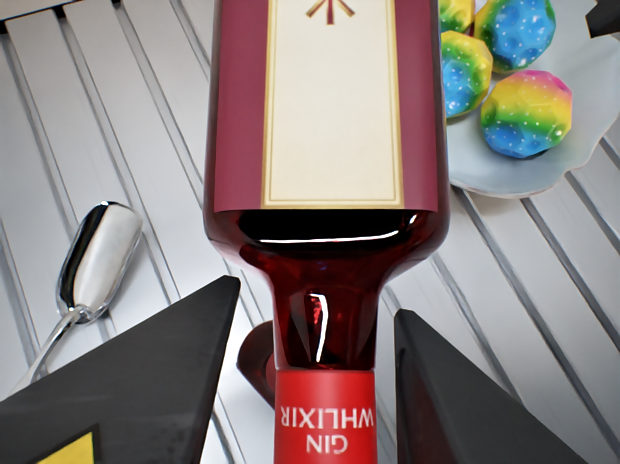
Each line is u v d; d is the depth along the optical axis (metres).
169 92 0.388
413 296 0.349
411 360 0.084
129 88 0.385
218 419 0.321
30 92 0.377
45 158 0.370
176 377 0.063
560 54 0.421
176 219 0.352
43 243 0.338
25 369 0.310
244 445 0.306
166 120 0.392
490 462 0.061
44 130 0.367
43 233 0.340
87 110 0.376
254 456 0.305
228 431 0.319
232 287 0.091
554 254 0.370
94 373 0.060
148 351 0.067
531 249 0.370
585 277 0.366
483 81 0.348
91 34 0.399
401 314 0.097
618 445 0.331
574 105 0.383
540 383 0.336
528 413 0.073
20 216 0.343
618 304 0.361
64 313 0.319
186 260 0.343
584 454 0.323
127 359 0.064
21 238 0.338
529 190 0.344
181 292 0.335
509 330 0.347
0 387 0.305
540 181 0.354
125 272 0.336
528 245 0.371
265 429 0.311
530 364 0.340
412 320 0.095
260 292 0.340
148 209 0.353
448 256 0.362
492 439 0.065
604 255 0.373
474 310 0.350
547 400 0.333
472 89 0.343
